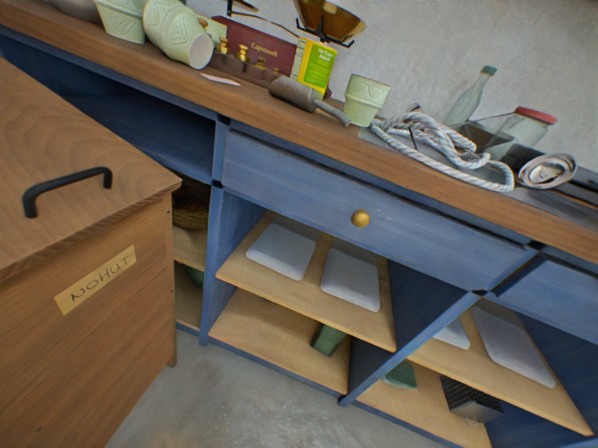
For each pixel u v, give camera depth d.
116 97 0.641
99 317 0.357
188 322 0.825
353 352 0.890
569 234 0.321
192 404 0.723
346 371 0.860
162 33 0.357
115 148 0.345
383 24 0.674
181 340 0.854
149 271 0.433
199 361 0.819
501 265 0.392
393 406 0.815
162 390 0.728
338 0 0.671
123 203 0.293
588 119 0.674
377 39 0.695
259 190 0.430
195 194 0.837
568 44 0.609
